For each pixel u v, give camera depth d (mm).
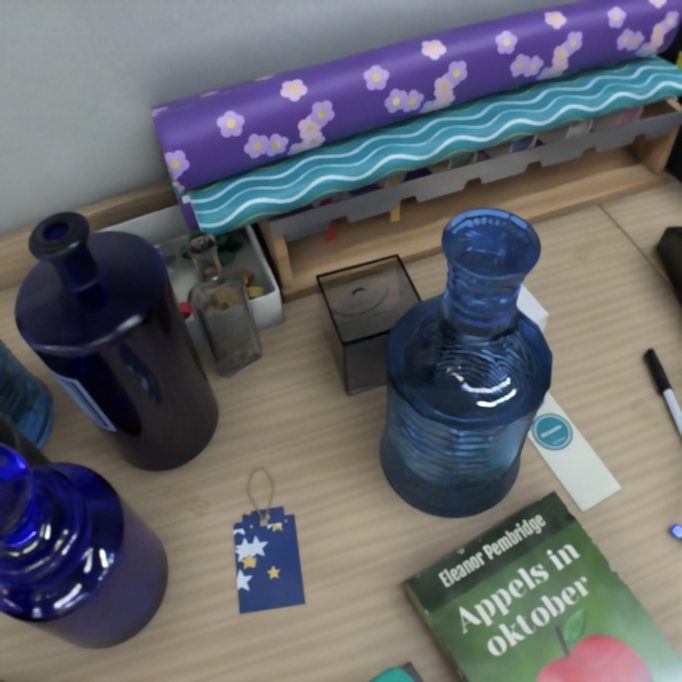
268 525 475
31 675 413
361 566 453
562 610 400
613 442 498
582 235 639
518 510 471
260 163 480
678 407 503
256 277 623
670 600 420
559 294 593
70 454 521
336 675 409
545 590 409
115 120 568
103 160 596
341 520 475
